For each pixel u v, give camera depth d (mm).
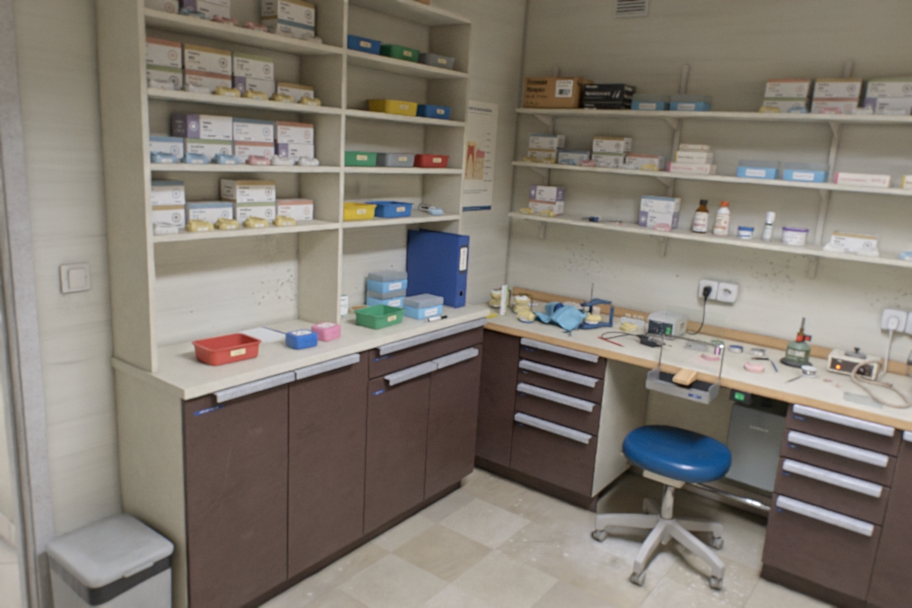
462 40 2932
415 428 2826
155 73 1979
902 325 2753
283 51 2405
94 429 2132
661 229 3114
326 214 2531
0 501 2692
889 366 2822
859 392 2549
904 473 2332
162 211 2073
